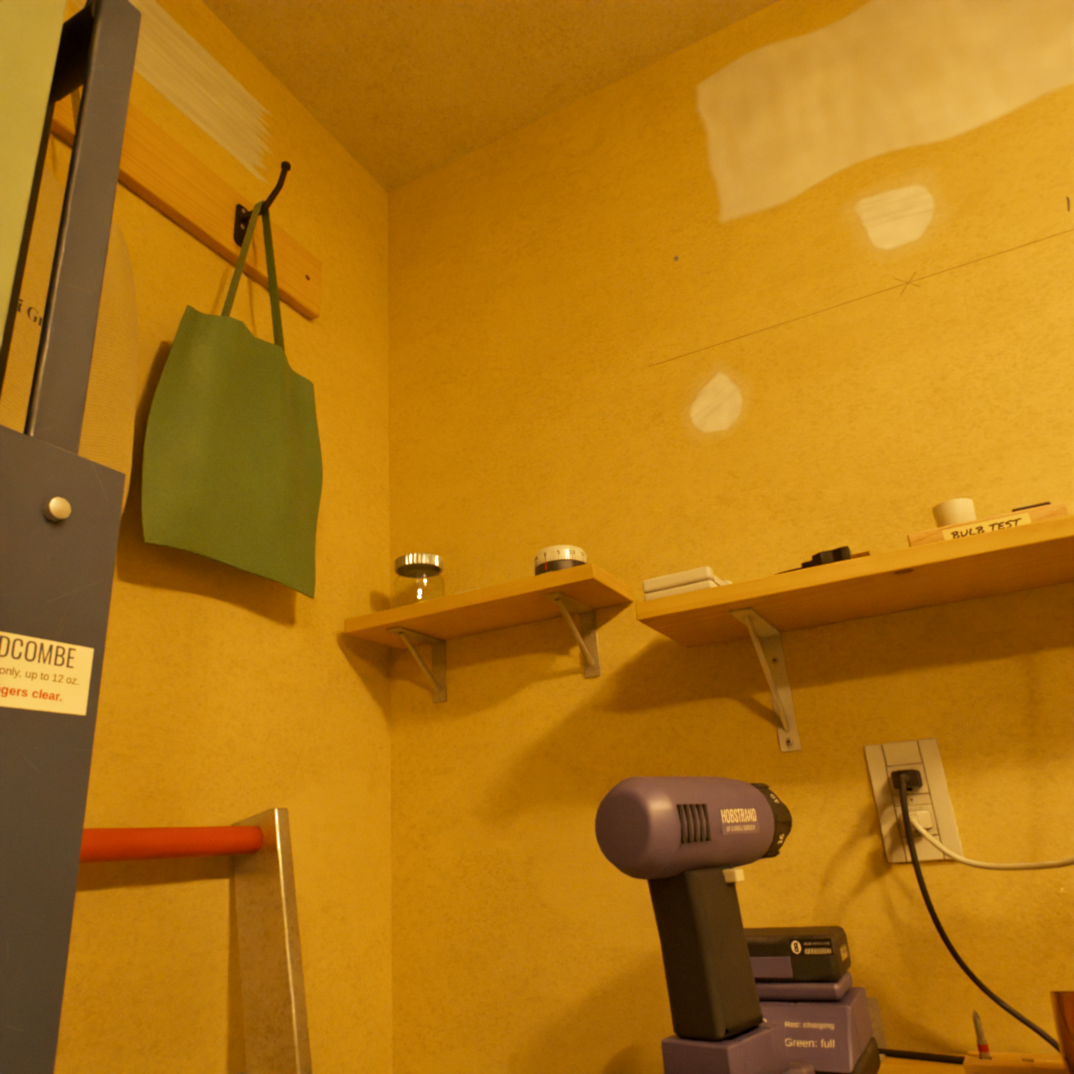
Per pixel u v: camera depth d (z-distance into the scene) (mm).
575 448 1137
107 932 727
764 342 1048
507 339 1252
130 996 732
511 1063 938
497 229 1330
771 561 963
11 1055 290
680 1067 484
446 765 1089
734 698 938
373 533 1215
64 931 316
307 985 914
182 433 856
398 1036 1011
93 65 434
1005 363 904
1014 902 764
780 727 902
